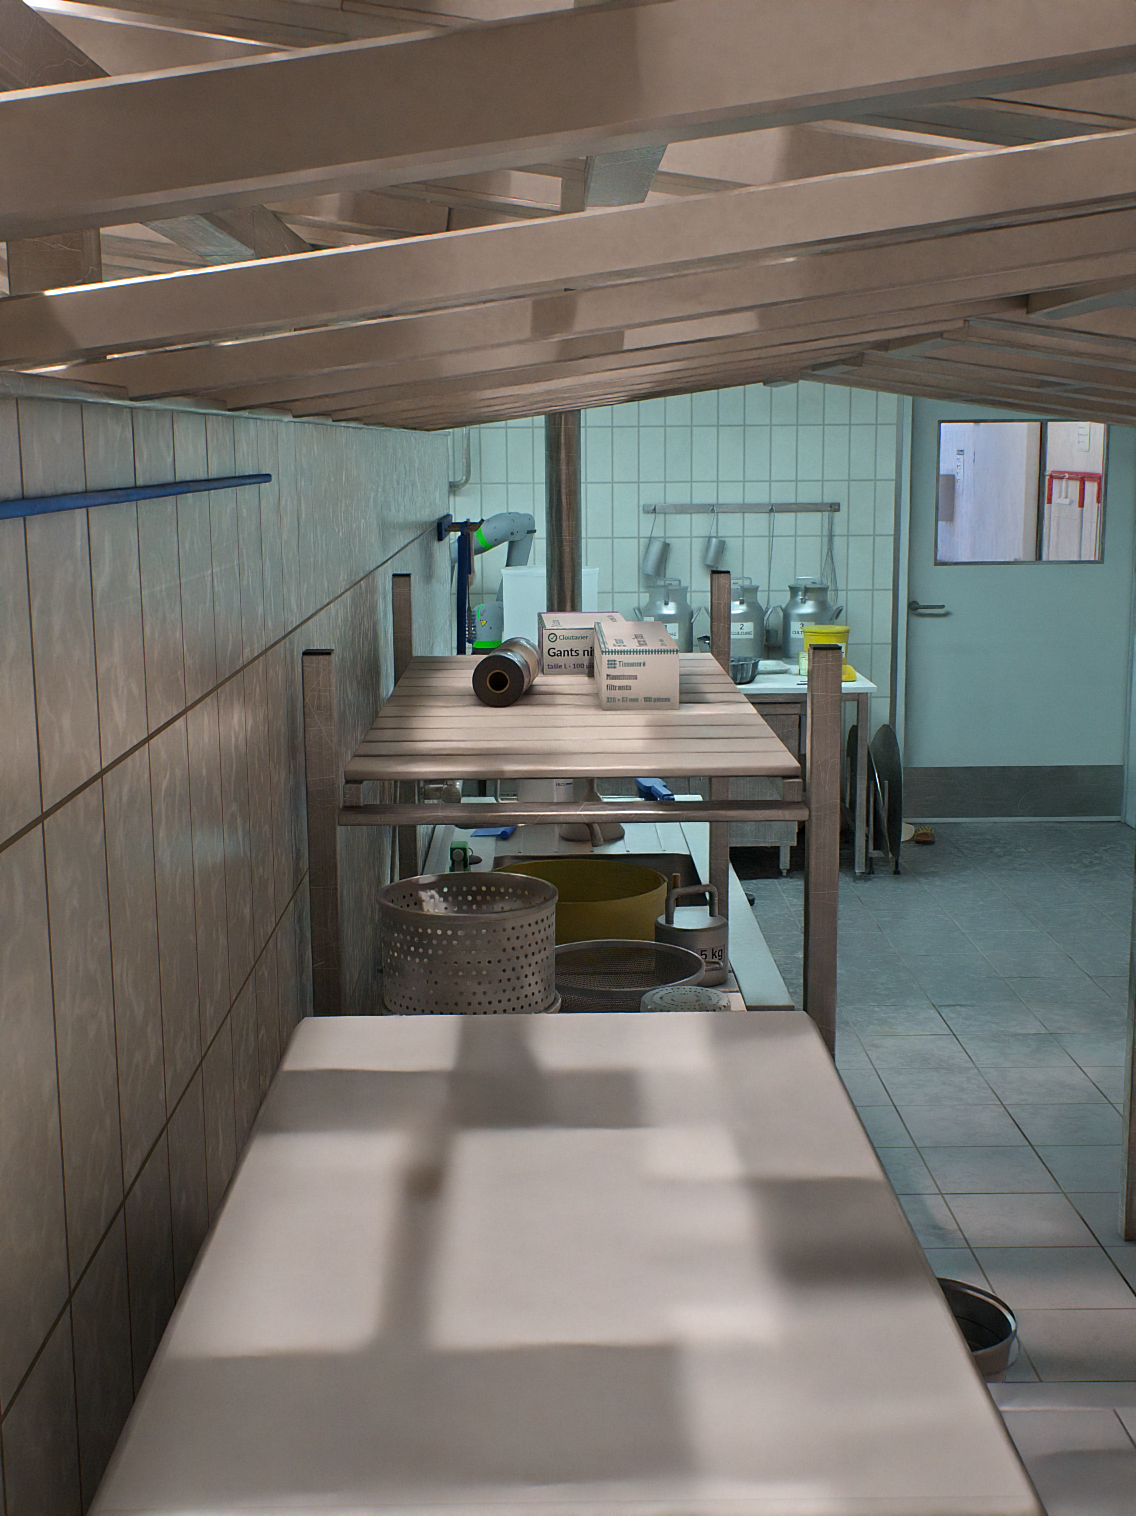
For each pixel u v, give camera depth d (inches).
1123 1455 62.08
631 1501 26.63
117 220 14.92
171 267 131.78
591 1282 33.51
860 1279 33.55
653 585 328.80
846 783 325.49
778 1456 27.75
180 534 48.34
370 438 101.84
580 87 14.19
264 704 62.41
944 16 14.14
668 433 324.14
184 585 48.80
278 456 66.38
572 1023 48.44
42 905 34.79
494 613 311.12
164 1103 45.60
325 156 14.26
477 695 87.56
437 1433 28.47
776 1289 33.18
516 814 69.52
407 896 79.84
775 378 139.78
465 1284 33.47
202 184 14.28
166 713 46.30
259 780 61.15
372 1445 28.15
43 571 35.11
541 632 100.96
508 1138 40.47
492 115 14.22
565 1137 40.49
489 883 80.97
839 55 14.18
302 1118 41.78
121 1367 40.85
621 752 74.65
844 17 14.13
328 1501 26.68
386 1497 26.76
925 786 342.04
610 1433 28.42
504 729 80.66
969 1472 27.29
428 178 15.09
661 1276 33.72
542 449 324.34
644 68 14.17
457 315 40.90
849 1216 36.26
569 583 195.81
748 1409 29.09
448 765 71.73
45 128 14.19
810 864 70.02
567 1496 26.74
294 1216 36.49
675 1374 30.19
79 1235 37.30
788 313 53.65
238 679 57.19
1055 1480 60.61
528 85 14.18
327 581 80.90
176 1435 28.49
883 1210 36.53
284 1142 40.36
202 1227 50.42
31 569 34.29
